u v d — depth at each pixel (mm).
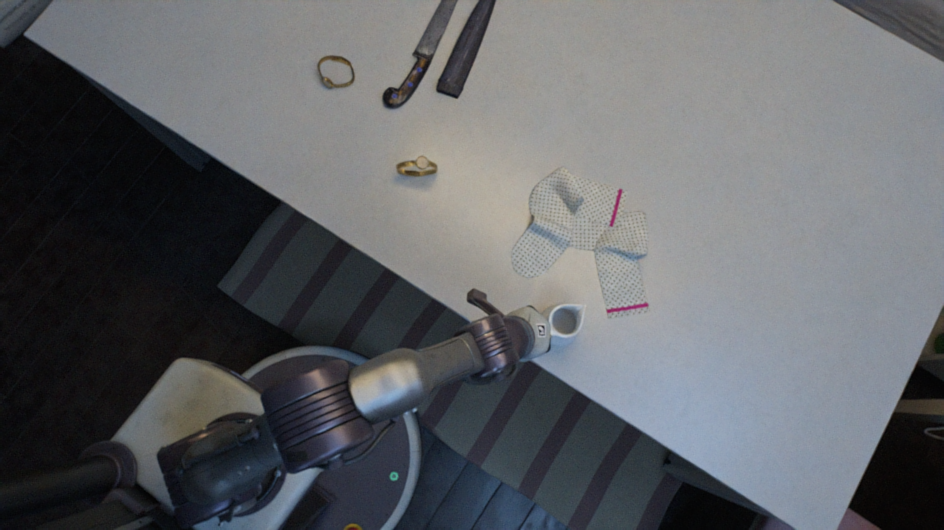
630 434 1739
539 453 1725
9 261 1817
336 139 1141
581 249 1106
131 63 1167
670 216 1121
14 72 1940
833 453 1040
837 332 1082
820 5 1213
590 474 1716
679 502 1708
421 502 1698
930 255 1113
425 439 1732
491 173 1132
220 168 1885
